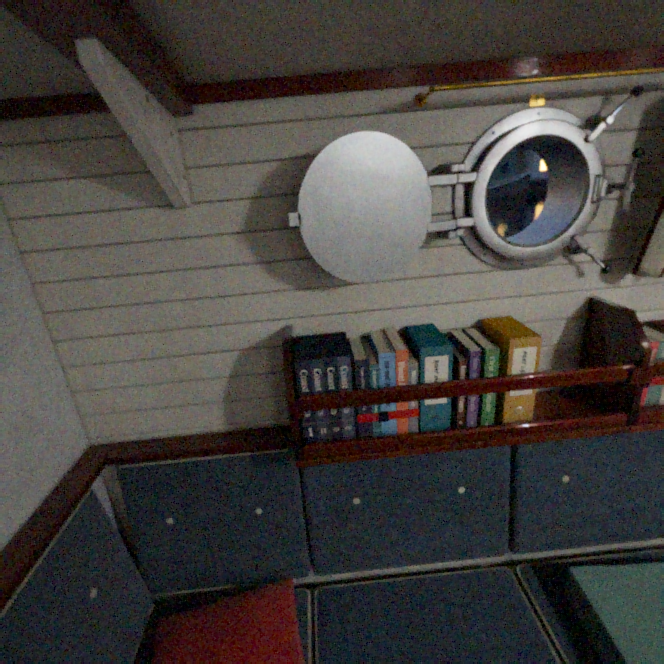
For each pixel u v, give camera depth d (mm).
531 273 996
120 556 1040
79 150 842
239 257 941
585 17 694
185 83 785
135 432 1099
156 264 936
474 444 931
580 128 844
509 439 932
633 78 850
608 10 678
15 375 862
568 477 1127
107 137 837
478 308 1021
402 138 868
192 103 816
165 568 1144
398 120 854
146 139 675
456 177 847
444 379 911
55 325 977
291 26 640
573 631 1006
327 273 967
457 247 962
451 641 1007
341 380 901
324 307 998
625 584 1007
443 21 666
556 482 1132
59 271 930
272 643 936
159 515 1100
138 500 1086
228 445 1045
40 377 937
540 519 1160
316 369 887
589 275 1006
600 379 895
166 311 979
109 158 850
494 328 958
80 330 985
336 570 1173
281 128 848
